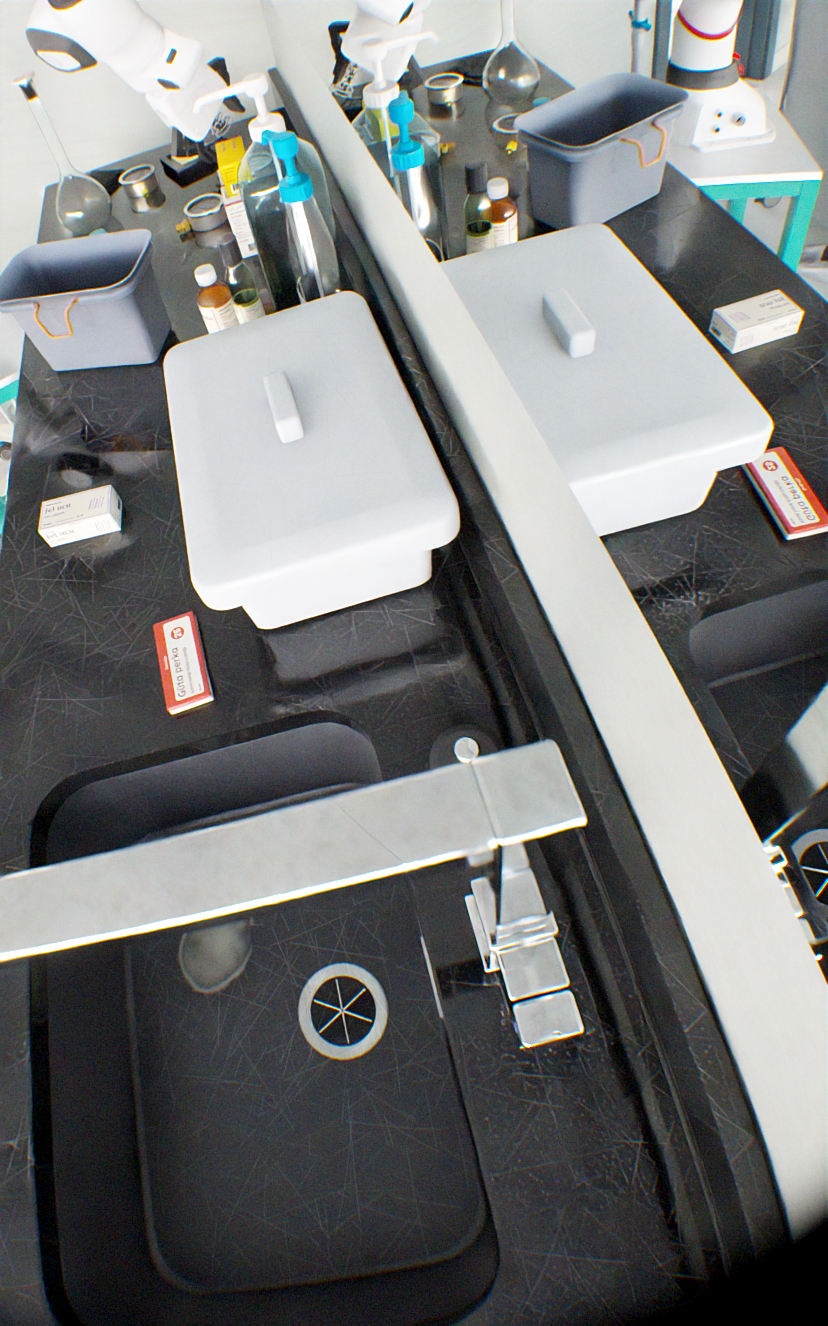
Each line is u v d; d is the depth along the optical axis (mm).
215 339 752
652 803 410
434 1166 550
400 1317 404
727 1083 350
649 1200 384
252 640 686
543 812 243
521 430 467
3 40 1485
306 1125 588
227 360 725
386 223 726
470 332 524
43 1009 552
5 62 1533
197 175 1290
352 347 693
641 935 417
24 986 546
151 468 857
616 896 459
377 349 685
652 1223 376
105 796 694
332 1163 567
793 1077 285
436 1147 558
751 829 284
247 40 1322
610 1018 451
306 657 662
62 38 873
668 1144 400
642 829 443
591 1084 431
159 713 663
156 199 1270
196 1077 628
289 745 677
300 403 663
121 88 1501
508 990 411
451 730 584
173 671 671
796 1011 273
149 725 658
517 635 556
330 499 588
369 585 650
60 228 1294
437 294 594
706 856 343
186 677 664
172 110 997
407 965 647
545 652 521
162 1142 601
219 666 677
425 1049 604
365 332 703
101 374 991
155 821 760
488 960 482
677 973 388
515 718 585
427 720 601
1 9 1421
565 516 427
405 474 585
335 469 606
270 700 645
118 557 786
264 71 1365
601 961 472
